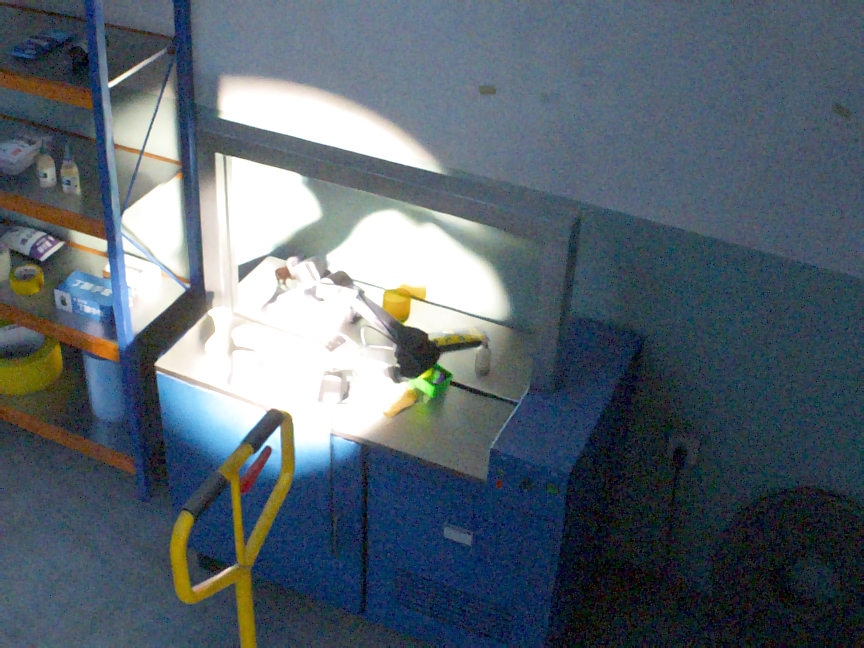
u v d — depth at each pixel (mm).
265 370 3249
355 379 3117
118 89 3673
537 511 2955
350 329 3416
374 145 3385
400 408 3106
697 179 3027
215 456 3326
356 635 3524
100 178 3287
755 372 3234
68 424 3999
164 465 4072
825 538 3323
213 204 3227
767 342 3173
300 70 3361
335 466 3142
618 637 3557
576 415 2999
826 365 3130
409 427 3090
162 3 3441
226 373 3230
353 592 3373
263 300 3510
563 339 3030
